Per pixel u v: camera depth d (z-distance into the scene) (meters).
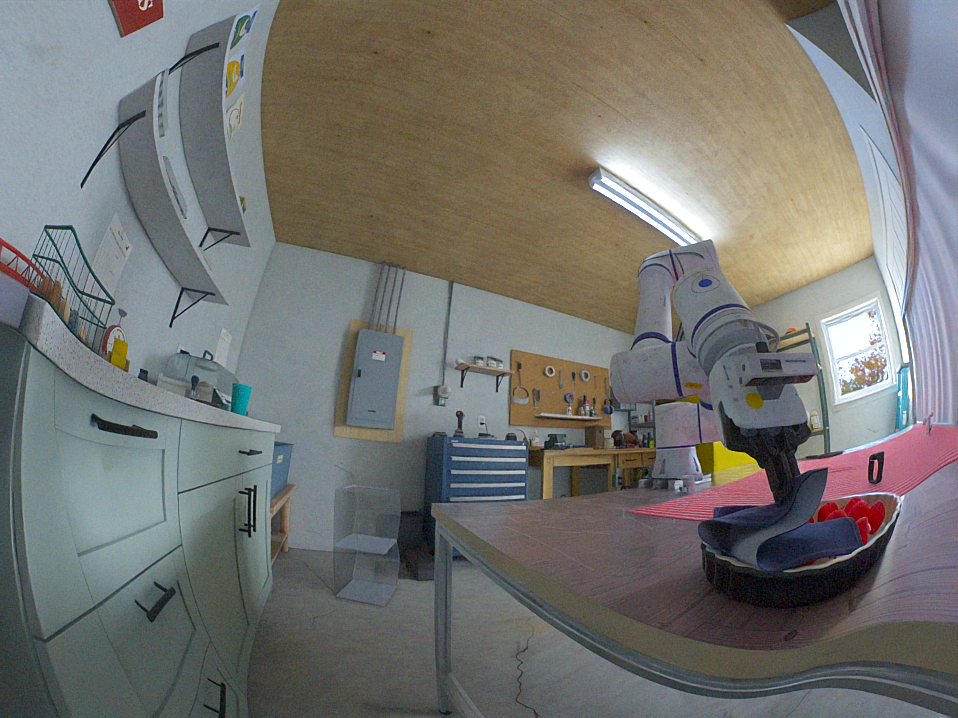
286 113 1.145
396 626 1.042
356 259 2.563
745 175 1.412
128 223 0.428
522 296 3.214
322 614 0.988
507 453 2.259
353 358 2.335
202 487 0.461
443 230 2.236
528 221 2.119
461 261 2.634
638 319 0.673
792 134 0.976
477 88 1.170
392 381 2.352
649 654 0.155
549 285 2.975
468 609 1.298
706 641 0.123
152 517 0.232
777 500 0.199
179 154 0.583
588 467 2.924
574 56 0.974
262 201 1.663
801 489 0.176
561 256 2.509
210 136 0.608
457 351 2.804
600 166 1.595
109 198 0.244
